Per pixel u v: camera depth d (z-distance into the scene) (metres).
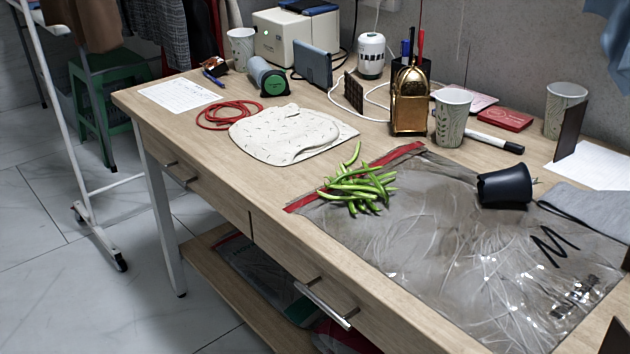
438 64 1.423
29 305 1.770
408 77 1.096
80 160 2.597
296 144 1.085
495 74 1.296
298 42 1.428
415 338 0.712
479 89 1.350
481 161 1.061
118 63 2.435
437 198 0.954
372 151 1.104
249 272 1.585
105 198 2.308
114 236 2.079
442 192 0.970
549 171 1.024
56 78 3.053
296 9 1.595
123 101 1.351
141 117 1.270
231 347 1.606
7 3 2.897
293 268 0.976
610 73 1.050
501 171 0.914
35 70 3.133
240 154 1.105
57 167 2.544
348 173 0.949
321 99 1.335
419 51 1.269
